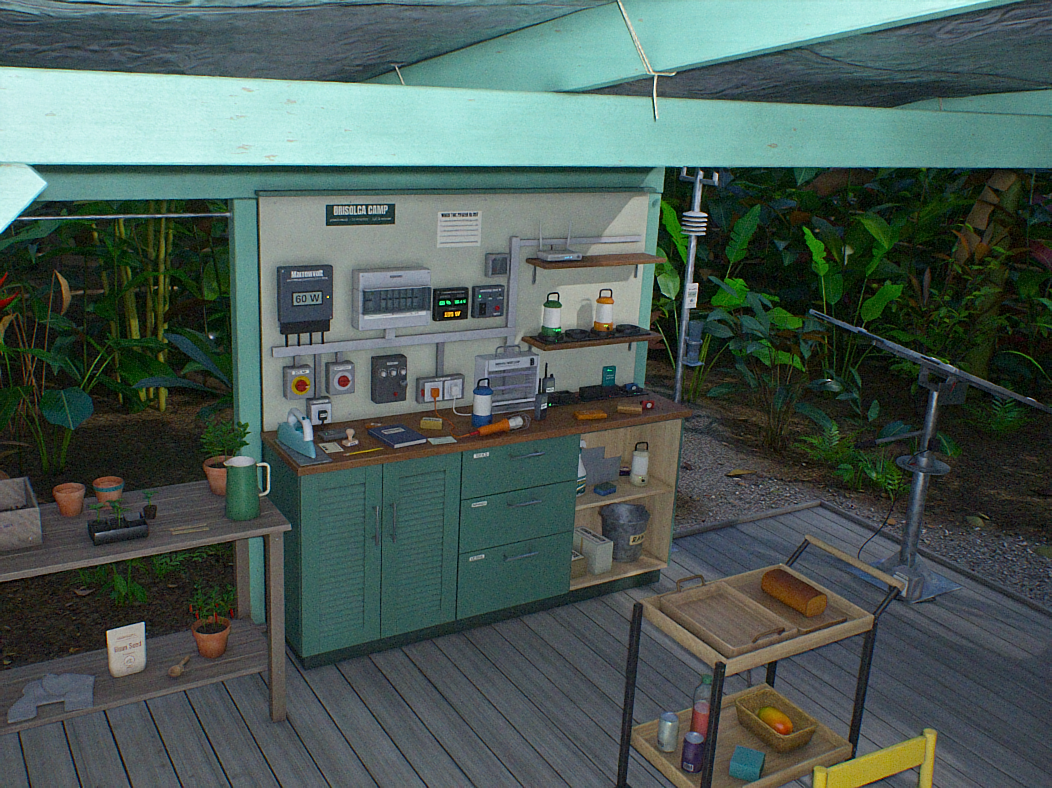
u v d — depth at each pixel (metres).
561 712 3.998
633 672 3.249
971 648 4.627
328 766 3.618
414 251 4.348
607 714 4.001
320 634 4.124
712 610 3.215
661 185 4.944
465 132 1.935
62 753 3.612
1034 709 4.185
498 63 2.212
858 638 4.661
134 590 4.950
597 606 4.823
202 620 3.849
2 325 6.836
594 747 3.798
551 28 2.028
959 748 3.906
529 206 4.576
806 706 4.123
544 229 4.649
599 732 3.887
